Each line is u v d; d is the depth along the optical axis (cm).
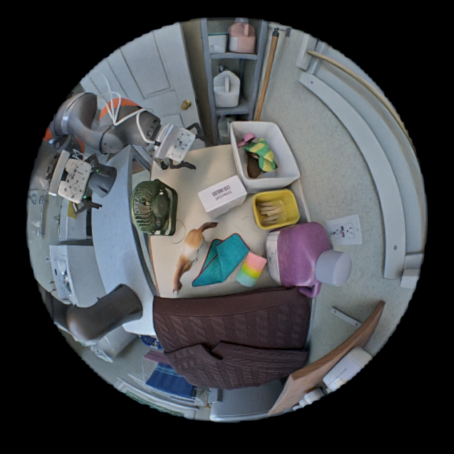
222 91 43.3
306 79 11.9
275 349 23.2
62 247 38.6
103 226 50.4
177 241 42.6
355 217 16.5
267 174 46.2
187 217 44.0
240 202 39.5
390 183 5.5
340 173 19.2
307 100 18.5
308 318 25.7
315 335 24.1
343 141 14.7
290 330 25.3
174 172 47.2
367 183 11.9
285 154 36.2
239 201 37.6
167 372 34.2
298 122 27.5
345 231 19.9
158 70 22.9
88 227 113.9
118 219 51.0
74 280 38.8
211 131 108.8
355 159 13.4
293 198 37.3
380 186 8.0
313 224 22.9
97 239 49.0
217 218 43.9
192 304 28.5
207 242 42.5
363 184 13.1
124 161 57.4
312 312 28.9
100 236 49.3
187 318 26.3
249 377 20.2
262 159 34.2
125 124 15.7
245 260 37.8
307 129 25.1
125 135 17.8
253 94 42.4
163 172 47.4
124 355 43.9
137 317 38.2
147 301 44.1
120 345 49.7
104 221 50.9
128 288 43.6
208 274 40.3
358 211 15.7
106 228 50.2
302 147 30.9
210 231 43.1
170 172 47.3
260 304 27.3
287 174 38.1
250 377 20.2
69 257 41.0
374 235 11.3
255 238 42.6
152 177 47.1
